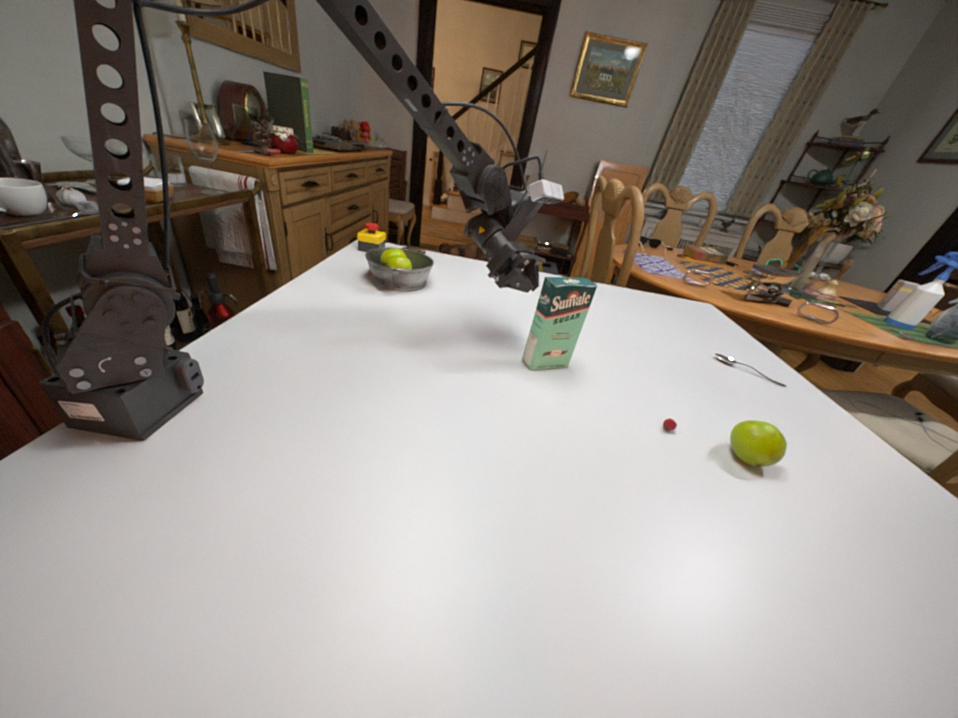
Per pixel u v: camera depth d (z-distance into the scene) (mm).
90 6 273
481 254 2379
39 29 1036
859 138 3073
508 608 326
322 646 282
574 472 478
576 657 303
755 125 3122
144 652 263
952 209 2368
